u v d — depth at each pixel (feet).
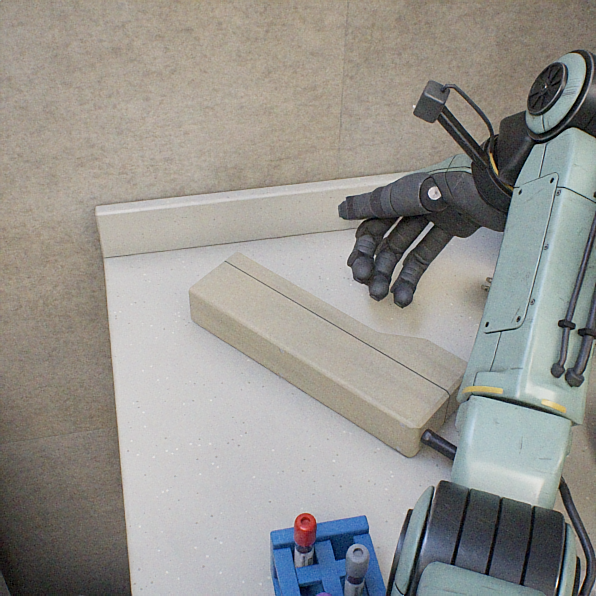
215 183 3.105
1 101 2.735
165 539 2.422
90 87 2.762
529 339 1.958
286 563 2.203
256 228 3.205
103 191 3.035
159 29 2.677
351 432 2.678
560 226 2.029
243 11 2.691
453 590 1.489
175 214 3.090
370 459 2.614
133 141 2.924
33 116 2.791
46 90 2.740
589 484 2.574
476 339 2.136
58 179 2.966
